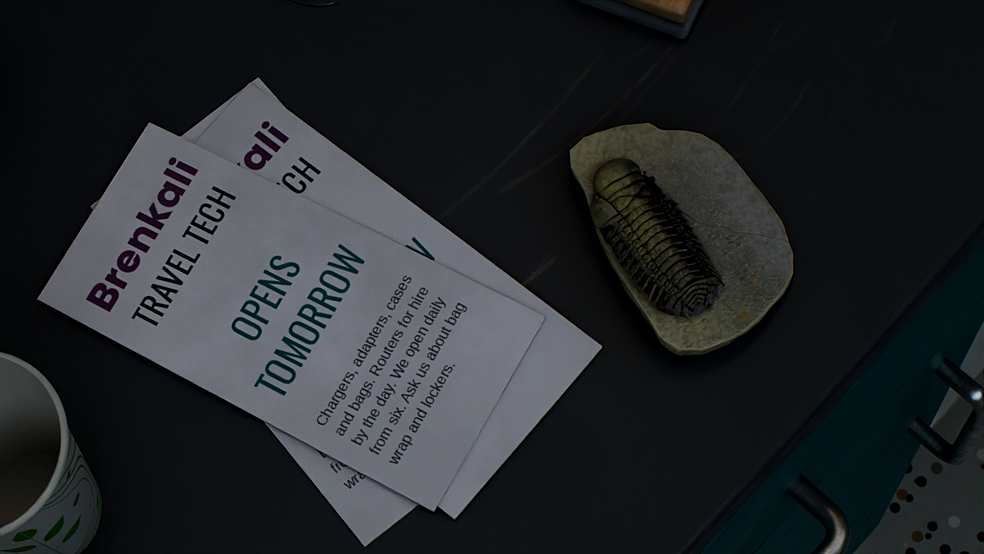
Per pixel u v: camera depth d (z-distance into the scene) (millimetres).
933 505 1682
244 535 870
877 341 837
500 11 922
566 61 907
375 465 862
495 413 860
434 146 908
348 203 904
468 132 906
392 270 888
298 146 918
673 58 896
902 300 839
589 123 895
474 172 900
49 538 828
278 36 942
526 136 900
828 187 862
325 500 867
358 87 925
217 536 872
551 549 839
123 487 888
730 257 848
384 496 860
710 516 829
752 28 893
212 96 939
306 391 879
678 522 831
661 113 889
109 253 920
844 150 866
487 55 916
